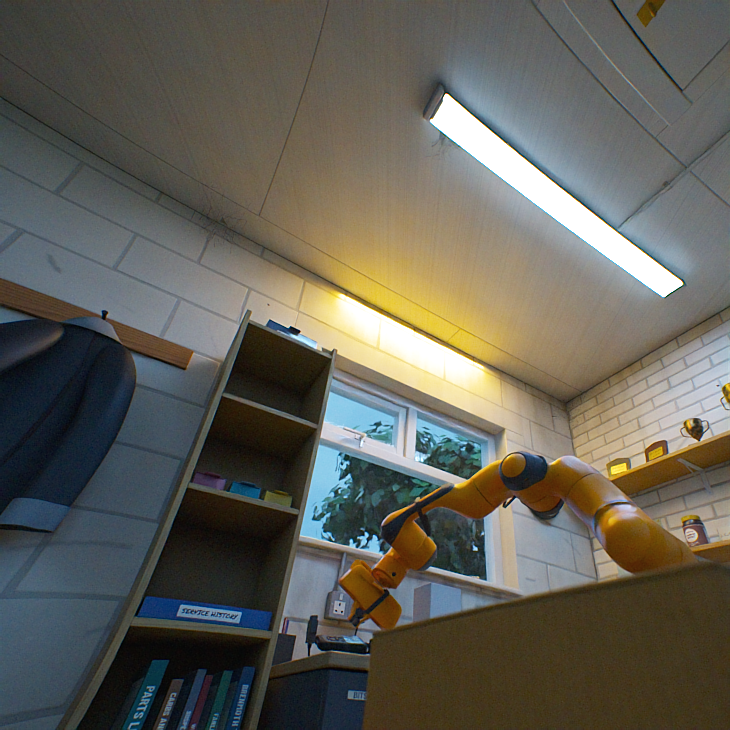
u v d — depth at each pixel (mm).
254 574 1564
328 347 2239
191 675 1192
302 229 2216
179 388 1738
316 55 1677
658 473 2344
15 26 1782
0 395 1373
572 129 1815
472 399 2682
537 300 2494
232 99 1803
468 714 262
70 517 1396
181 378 1760
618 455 2718
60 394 1421
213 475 1401
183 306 1909
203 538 1530
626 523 868
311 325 2244
